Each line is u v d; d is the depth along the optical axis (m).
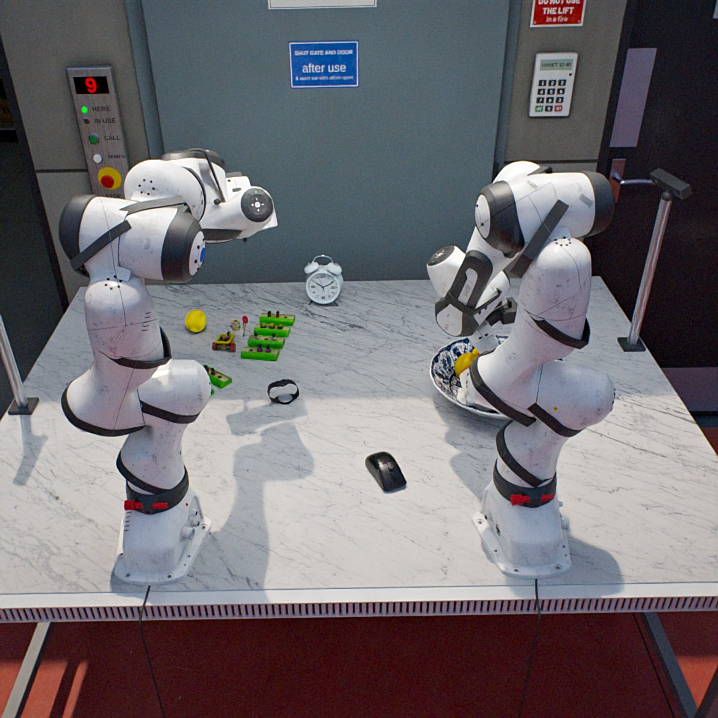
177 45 2.120
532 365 1.239
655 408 1.819
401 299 2.300
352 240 2.457
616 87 2.231
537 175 1.167
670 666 1.856
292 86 2.181
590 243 2.519
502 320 1.688
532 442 1.348
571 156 2.351
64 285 2.622
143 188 1.139
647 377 1.928
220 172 1.479
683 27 2.209
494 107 2.212
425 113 2.223
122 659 2.150
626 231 2.577
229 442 1.745
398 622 2.235
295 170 2.324
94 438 1.768
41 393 1.925
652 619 1.972
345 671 2.103
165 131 2.258
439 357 1.904
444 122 2.238
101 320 1.096
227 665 2.127
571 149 2.339
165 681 2.089
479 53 2.127
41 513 1.565
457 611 1.383
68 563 1.450
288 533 1.503
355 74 2.161
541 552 1.392
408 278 2.535
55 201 2.445
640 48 2.241
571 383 1.271
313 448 1.721
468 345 1.962
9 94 2.253
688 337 2.820
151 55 2.135
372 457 1.638
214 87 2.184
